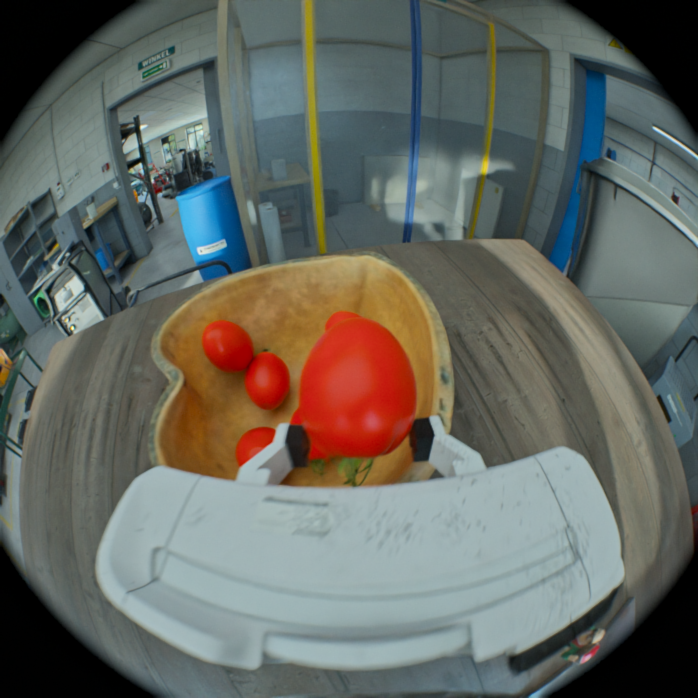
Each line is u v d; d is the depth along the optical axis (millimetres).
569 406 313
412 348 276
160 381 363
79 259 829
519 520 56
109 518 186
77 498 182
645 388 300
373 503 74
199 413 233
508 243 673
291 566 53
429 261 573
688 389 378
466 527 60
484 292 499
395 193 2623
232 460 250
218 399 293
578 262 607
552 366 368
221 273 1496
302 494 79
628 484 186
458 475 88
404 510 70
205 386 280
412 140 2336
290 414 319
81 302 819
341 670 95
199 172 5567
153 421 162
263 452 107
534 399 330
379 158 2255
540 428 297
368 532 64
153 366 384
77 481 204
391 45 1255
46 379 338
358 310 344
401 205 2797
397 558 55
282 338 351
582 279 606
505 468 79
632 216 319
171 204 4143
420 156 2368
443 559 52
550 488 63
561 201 1294
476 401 337
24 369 1174
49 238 1316
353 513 71
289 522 67
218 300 286
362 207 2726
